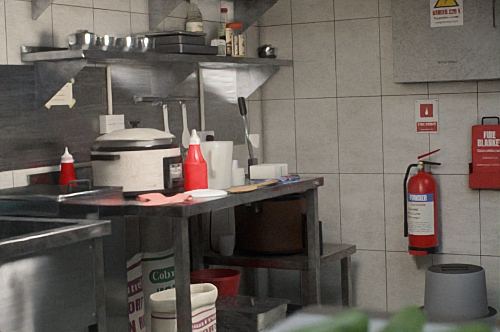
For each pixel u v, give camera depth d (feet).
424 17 14.252
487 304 13.433
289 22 15.903
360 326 3.841
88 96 12.086
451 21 14.048
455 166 14.659
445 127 14.693
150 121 13.314
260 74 15.242
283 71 16.027
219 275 13.877
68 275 8.447
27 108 11.075
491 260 14.482
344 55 15.450
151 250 13.329
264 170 12.923
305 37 15.776
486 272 14.534
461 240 14.697
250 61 13.948
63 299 8.385
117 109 12.632
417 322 3.794
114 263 10.135
